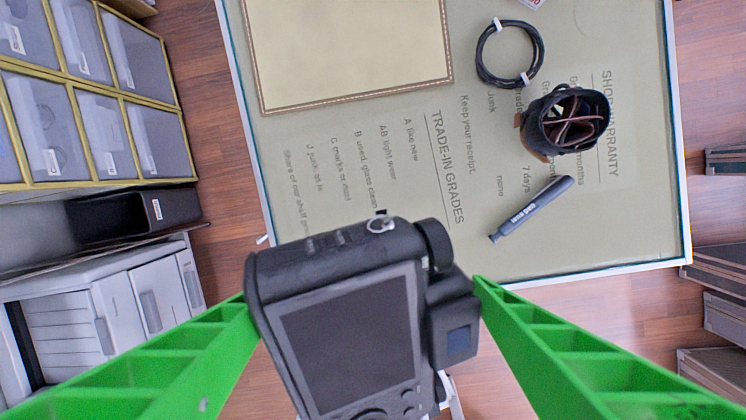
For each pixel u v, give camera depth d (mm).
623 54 311
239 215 1326
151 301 912
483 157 334
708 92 1132
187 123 1296
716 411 67
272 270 105
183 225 1352
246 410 1438
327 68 329
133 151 994
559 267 342
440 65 320
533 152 304
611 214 331
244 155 1293
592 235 335
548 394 83
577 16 310
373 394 137
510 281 356
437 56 319
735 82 1121
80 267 899
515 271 346
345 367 122
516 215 328
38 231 1009
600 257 337
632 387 83
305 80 332
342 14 321
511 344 106
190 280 1095
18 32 729
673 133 319
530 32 307
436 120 333
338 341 114
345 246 111
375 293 109
